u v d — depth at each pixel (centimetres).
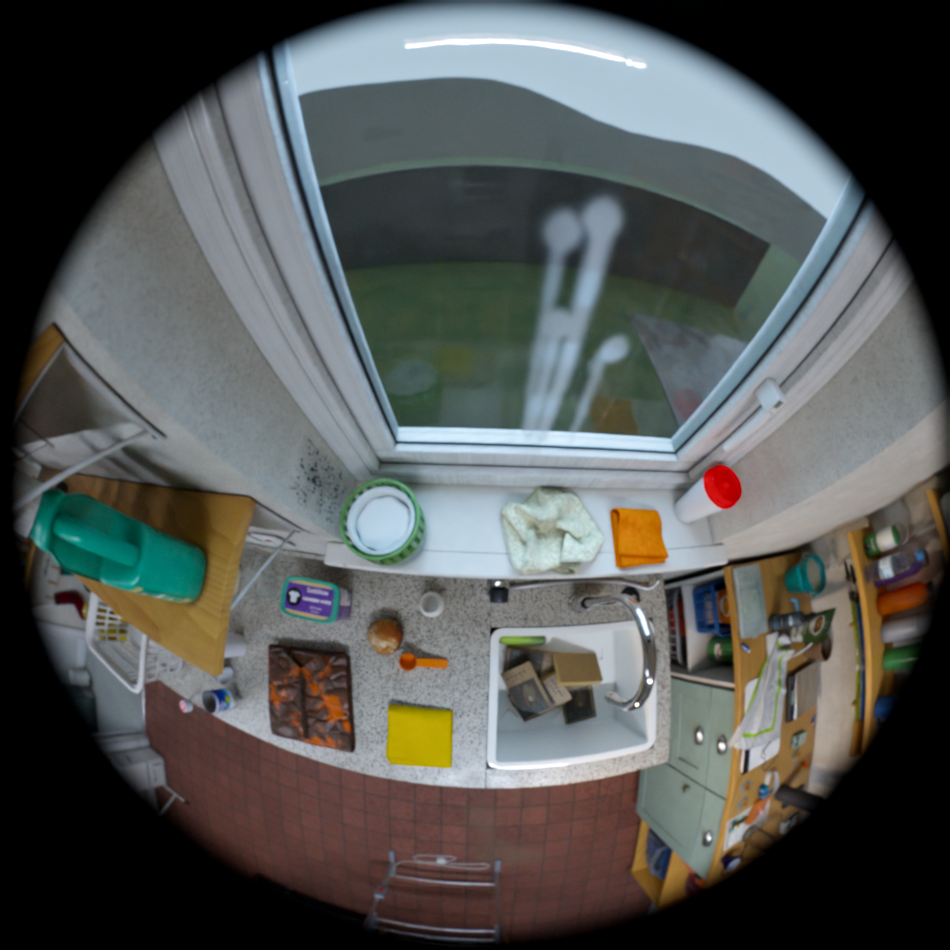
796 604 59.0
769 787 34.3
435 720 56.6
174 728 87.7
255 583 73.0
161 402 15.4
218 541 29.1
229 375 23.5
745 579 75.9
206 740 91.5
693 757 66.6
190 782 67.3
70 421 14.4
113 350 9.6
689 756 69.0
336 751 51.5
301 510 39.5
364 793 95.4
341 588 69.0
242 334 24.3
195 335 17.8
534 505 57.4
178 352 16.3
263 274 19.3
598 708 75.8
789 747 40.9
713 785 48.8
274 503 35.1
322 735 50.5
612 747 54.4
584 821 86.6
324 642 66.8
